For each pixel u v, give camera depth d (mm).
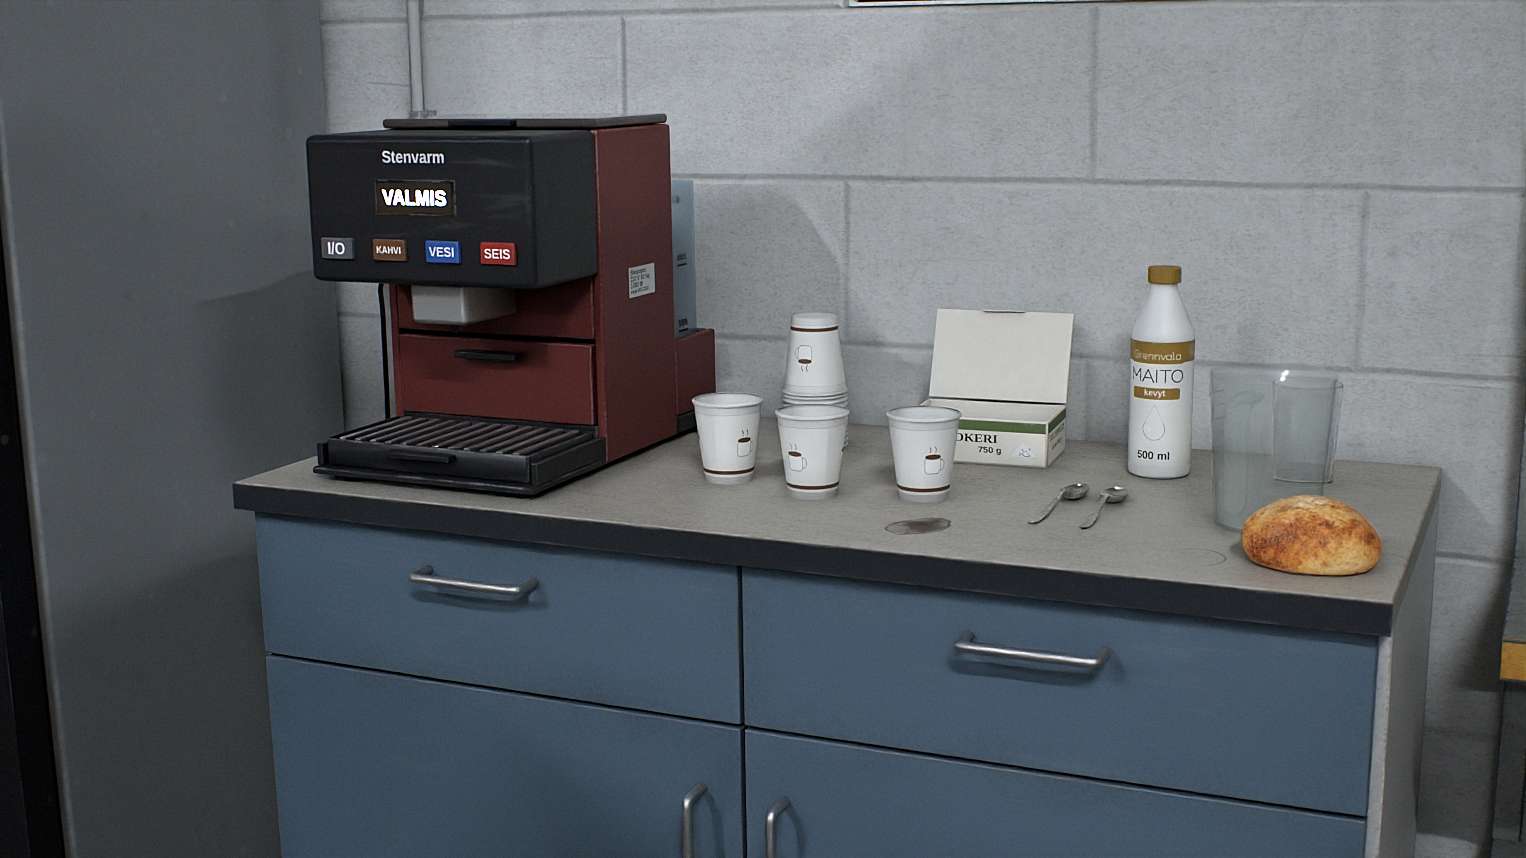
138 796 2161
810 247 2202
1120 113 2015
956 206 2115
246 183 2261
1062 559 1608
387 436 1948
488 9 2323
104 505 2078
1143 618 1575
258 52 2263
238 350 2271
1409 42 1876
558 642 1836
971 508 1794
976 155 2093
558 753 1863
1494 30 1840
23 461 1977
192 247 2181
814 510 1795
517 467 1853
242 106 2244
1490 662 1963
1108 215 2043
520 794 1893
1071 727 1623
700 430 1907
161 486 2162
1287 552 1542
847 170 2163
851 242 2178
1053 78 2039
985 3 2051
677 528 1735
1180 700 1576
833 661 1710
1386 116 1900
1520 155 1853
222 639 2281
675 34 2221
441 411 2048
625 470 1982
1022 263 2096
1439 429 1939
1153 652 1578
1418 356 1933
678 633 1775
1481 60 1851
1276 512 1566
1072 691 1616
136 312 2103
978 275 2120
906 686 1683
